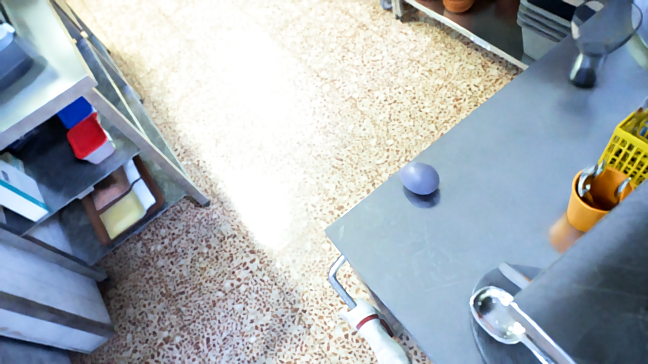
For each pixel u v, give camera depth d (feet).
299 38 8.114
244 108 7.534
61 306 5.270
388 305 2.392
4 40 4.439
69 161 5.497
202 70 8.351
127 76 8.861
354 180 6.234
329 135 6.763
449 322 2.269
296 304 5.514
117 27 9.911
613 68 2.797
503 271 2.258
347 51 7.615
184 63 8.604
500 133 2.762
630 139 2.084
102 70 6.331
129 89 7.765
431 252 2.483
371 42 7.580
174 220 6.679
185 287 6.037
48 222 6.442
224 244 6.234
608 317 0.959
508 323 2.146
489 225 2.478
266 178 6.645
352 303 2.590
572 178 2.495
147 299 6.091
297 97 7.350
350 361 5.006
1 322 4.651
